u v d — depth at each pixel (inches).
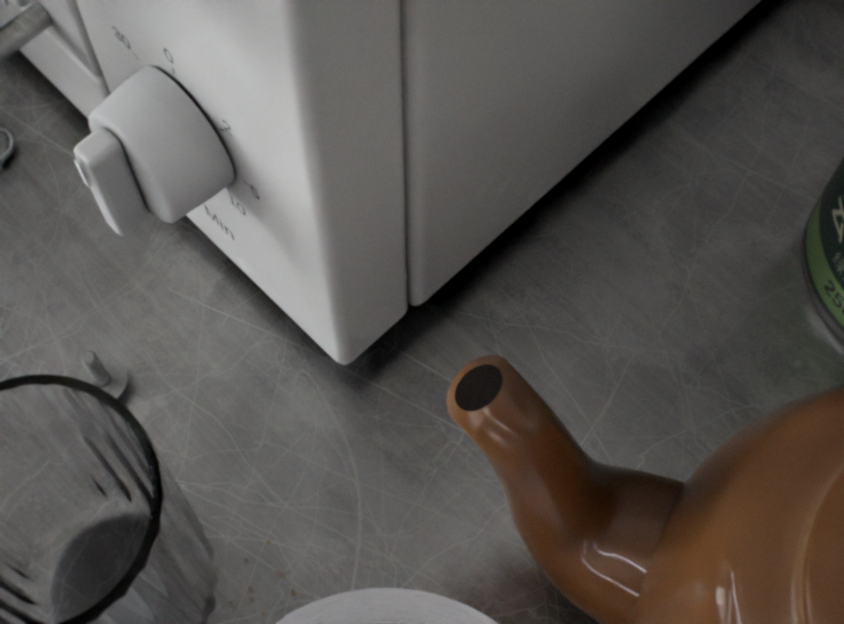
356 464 14.46
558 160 14.91
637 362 15.07
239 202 12.76
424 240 13.28
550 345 15.18
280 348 15.16
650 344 15.18
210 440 14.59
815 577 9.07
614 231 15.94
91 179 11.35
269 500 14.25
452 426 14.68
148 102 11.31
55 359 15.09
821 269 14.91
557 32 12.05
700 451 14.52
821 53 17.38
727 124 16.75
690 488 11.22
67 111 16.89
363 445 14.57
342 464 14.46
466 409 10.01
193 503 14.22
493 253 15.78
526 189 14.74
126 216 12.09
